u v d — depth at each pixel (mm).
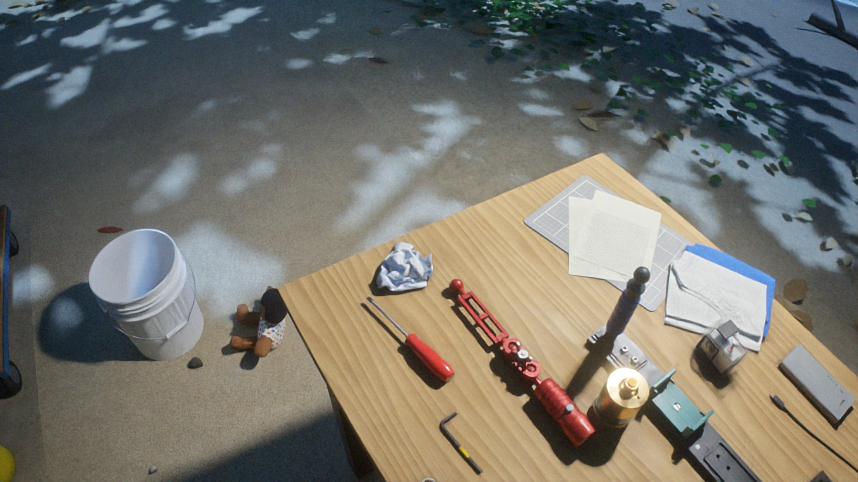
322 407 1547
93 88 2916
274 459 1419
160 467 1364
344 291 861
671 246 953
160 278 1716
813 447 657
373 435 688
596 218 998
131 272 1630
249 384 1587
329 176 2310
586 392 740
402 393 736
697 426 648
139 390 1537
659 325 826
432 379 753
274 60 3099
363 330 809
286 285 866
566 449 678
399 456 668
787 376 749
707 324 818
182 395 1540
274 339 1603
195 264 1927
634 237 965
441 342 799
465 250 934
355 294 858
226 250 1983
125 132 2554
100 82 2968
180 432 1451
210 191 2224
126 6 3961
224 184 2259
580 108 2754
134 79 2974
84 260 1914
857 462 636
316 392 1582
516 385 749
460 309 843
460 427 701
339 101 2755
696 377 755
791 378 742
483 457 670
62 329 1674
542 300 860
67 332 1667
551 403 694
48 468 1312
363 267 899
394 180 2302
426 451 675
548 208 1015
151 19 3692
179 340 1594
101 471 1330
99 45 3390
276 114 2660
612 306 854
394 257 873
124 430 1433
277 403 1548
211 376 1597
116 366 1591
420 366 768
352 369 760
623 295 711
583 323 828
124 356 1621
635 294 689
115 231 2032
